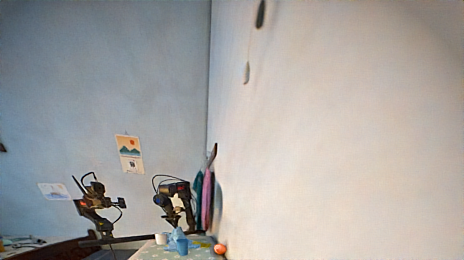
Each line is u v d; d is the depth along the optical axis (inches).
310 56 8.40
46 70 45.05
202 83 51.45
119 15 41.65
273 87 12.13
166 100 52.47
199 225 72.53
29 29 40.80
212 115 44.74
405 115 4.74
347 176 6.53
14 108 48.31
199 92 52.58
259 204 14.98
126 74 47.81
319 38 7.80
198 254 29.39
